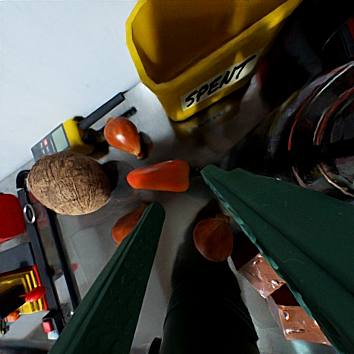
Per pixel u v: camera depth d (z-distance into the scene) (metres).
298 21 0.119
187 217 0.160
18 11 0.087
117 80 0.160
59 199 0.118
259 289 0.117
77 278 0.227
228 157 0.143
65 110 0.175
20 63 0.112
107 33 0.114
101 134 0.196
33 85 0.132
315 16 0.104
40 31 0.099
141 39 0.110
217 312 0.116
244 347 0.098
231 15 0.120
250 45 0.085
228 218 0.105
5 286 0.262
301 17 0.119
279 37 0.124
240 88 0.136
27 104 0.149
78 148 0.174
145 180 0.117
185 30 0.119
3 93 0.130
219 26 0.128
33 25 0.095
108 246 0.202
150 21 0.104
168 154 0.164
